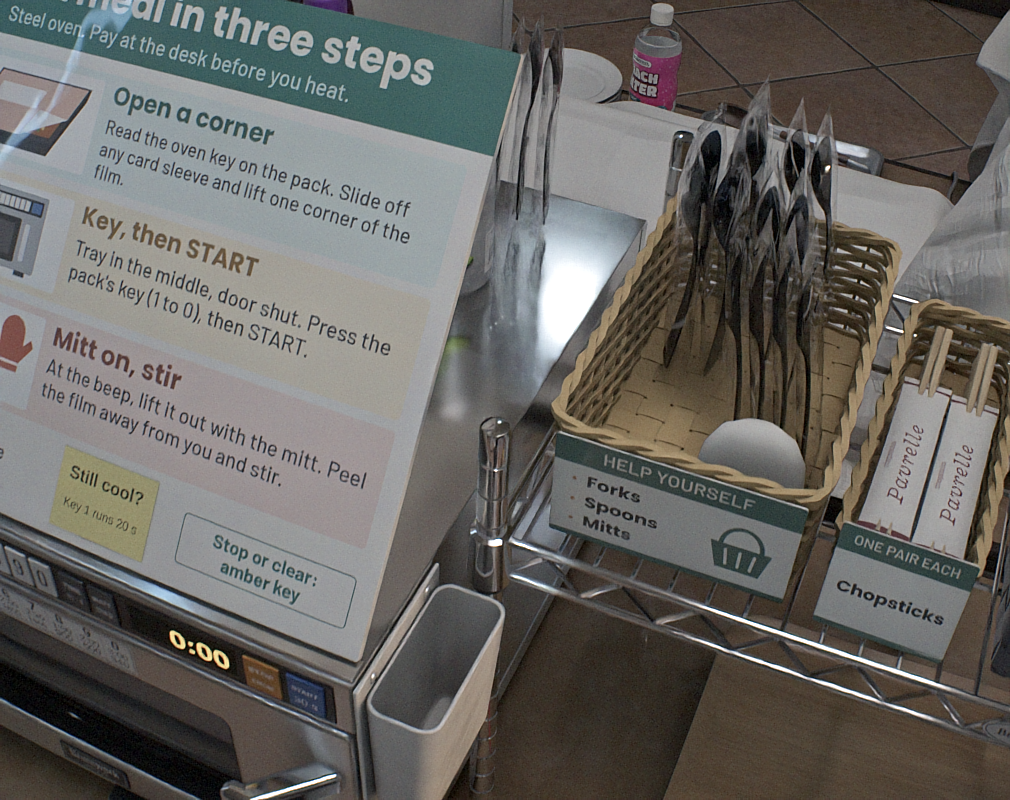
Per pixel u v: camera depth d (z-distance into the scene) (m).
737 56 3.584
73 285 0.746
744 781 0.988
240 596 0.713
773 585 0.714
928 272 1.162
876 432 0.767
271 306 0.711
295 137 0.709
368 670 0.700
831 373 0.885
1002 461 0.749
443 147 0.686
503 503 0.735
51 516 0.748
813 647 0.706
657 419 0.839
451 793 0.997
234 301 0.717
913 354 0.890
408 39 0.692
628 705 1.074
